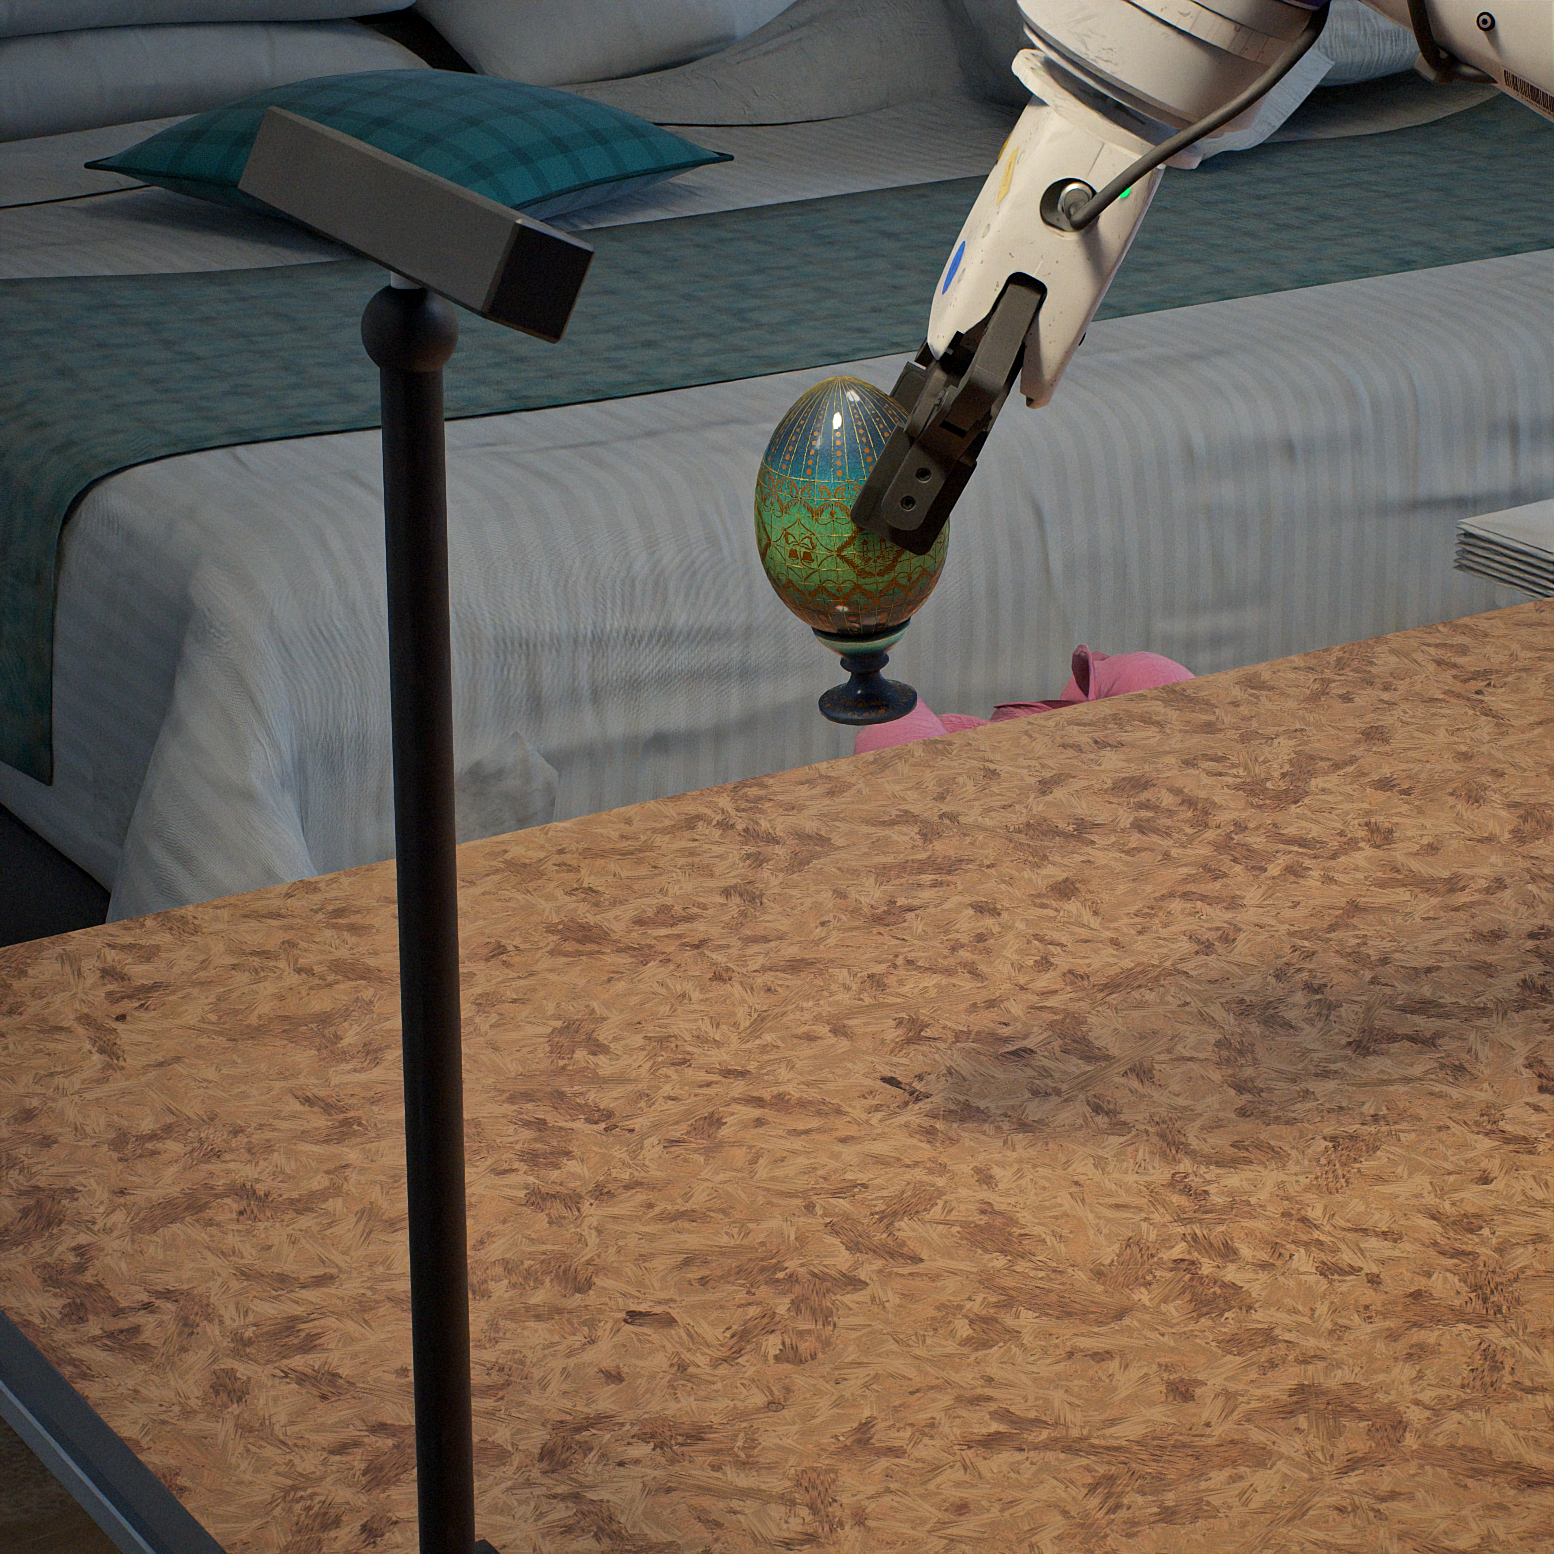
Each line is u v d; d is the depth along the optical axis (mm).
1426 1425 1393
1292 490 3040
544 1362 1433
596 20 4089
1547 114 1285
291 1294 1480
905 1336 1452
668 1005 1727
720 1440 1382
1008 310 1355
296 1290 1483
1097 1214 1543
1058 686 2954
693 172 3699
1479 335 3162
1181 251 3385
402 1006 1182
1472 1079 1660
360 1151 1592
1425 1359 1437
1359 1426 1392
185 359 3010
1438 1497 1348
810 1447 1378
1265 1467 1366
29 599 2788
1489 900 1842
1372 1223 1537
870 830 1921
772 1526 1329
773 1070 1665
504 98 3482
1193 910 1829
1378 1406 1405
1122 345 3088
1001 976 1758
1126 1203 1552
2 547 2811
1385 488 3093
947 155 3768
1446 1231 1531
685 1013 1719
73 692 2765
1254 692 2109
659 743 2767
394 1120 1619
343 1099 1637
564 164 3417
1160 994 1740
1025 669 2932
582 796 2744
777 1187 1564
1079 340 1368
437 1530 1243
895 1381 1421
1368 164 3712
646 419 2892
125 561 2691
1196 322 3158
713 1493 1349
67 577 2757
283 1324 1458
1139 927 1810
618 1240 1521
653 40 4105
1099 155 1345
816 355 3048
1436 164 3714
